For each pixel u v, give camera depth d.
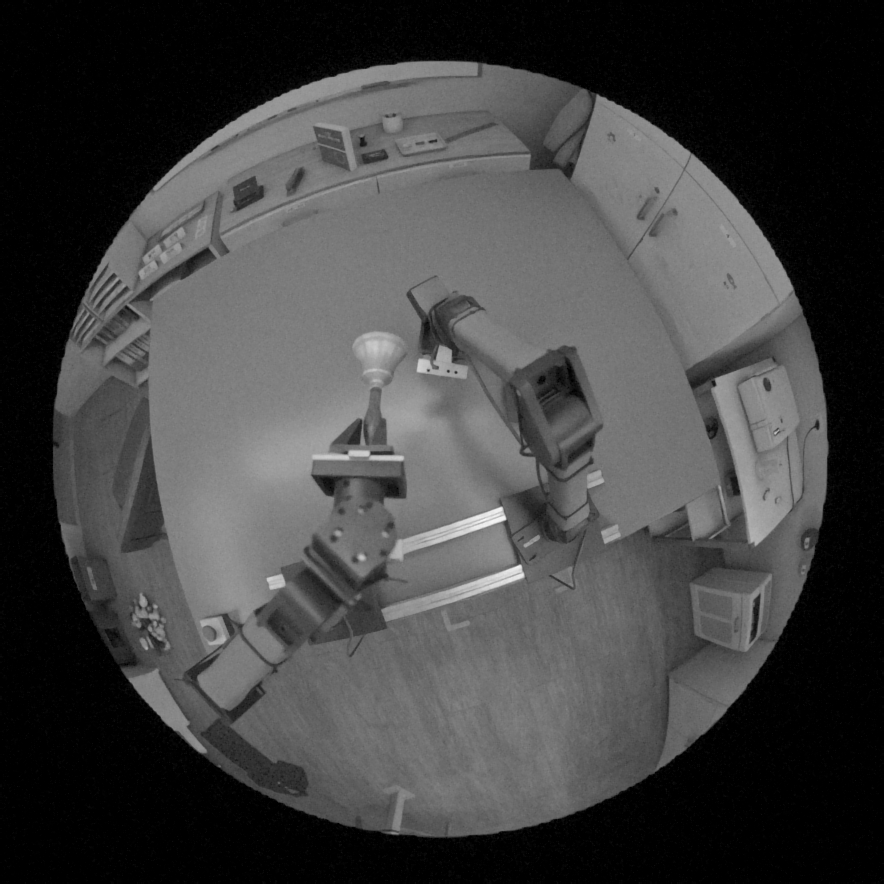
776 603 1.024
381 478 0.409
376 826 1.274
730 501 1.194
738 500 1.194
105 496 1.639
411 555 0.805
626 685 1.495
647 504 0.819
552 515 0.628
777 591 1.040
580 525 0.639
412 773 1.419
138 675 1.158
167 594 1.562
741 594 1.098
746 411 0.873
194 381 0.869
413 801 1.369
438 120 1.130
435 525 0.815
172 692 1.444
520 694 1.505
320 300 0.898
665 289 0.987
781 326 0.749
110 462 1.673
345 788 1.380
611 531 0.781
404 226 0.935
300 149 1.110
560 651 1.539
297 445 0.841
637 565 1.597
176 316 0.903
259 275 0.916
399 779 1.409
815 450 0.753
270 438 0.844
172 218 1.114
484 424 0.848
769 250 0.407
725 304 0.739
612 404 0.856
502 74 0.824
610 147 0.821
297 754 1.423
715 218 0.590
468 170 1.150
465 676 1.525
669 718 1.360
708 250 0.702
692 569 1.586
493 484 0.828
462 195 0.955
